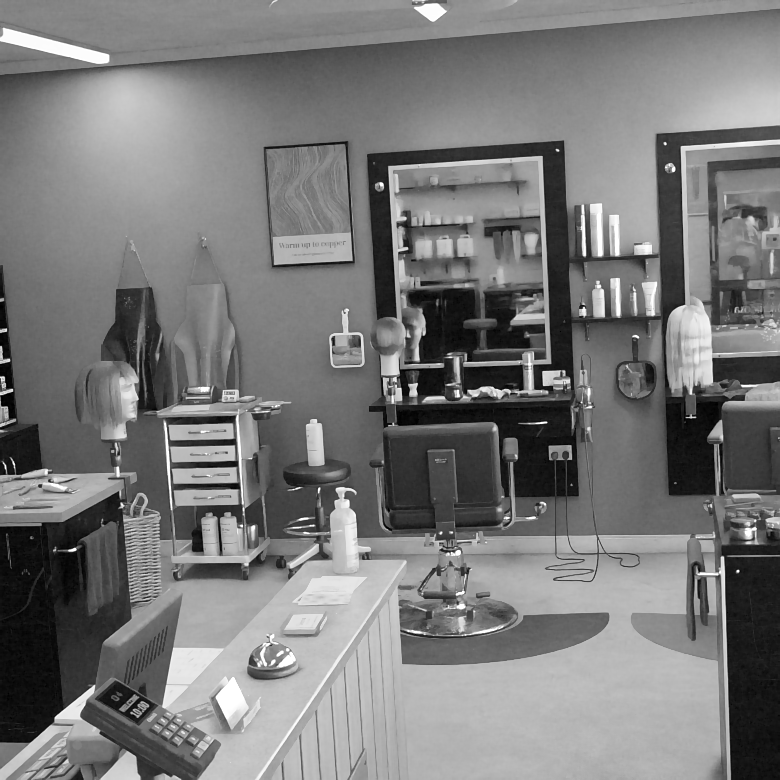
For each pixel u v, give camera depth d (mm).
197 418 7186
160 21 6061
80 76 7175
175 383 7265
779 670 3738
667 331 6401
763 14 6479
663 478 6877
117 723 1720
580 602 6149
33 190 7316
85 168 7241
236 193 7100
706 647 5412
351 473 7193
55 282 7365
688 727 4649
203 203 7143
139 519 6437
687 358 6336
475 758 4493
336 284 7065
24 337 7445
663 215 6679
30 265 7379
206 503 6863
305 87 6952
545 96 6727
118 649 2169
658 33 6582
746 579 3720
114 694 1759
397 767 2845
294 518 7290
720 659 4103
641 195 6704
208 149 7096
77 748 2060
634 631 5698
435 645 5630
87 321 7361
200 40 6777
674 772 4297
